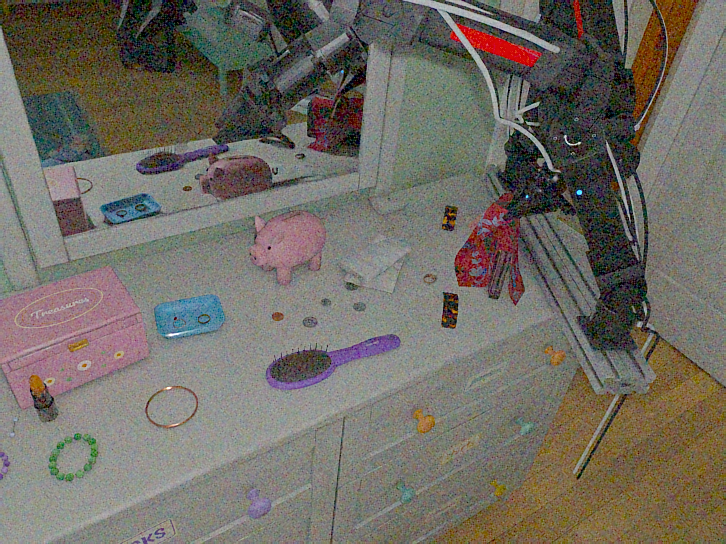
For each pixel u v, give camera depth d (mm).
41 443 706
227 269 998
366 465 942
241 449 723
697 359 2030
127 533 697
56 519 635
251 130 671
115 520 657
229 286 964
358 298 968
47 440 710
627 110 872
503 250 945
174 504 715
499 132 1344
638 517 1569
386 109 1073
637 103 2093
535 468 1662
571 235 2523
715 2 1719
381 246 1054
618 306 803
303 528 968
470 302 985
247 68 688
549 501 1583
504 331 935
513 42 613
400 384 834
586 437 1764
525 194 967
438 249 1099
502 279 969
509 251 941
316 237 958
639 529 1541
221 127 670
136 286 944
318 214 1159
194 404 771
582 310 932
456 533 1489
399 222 1161
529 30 583
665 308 2089
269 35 627
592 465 1686
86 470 678
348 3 596
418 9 591
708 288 1929
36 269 886
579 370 1983
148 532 732
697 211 1897
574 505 1580
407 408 921
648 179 2047
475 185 1308
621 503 1597
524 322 956
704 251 1908
